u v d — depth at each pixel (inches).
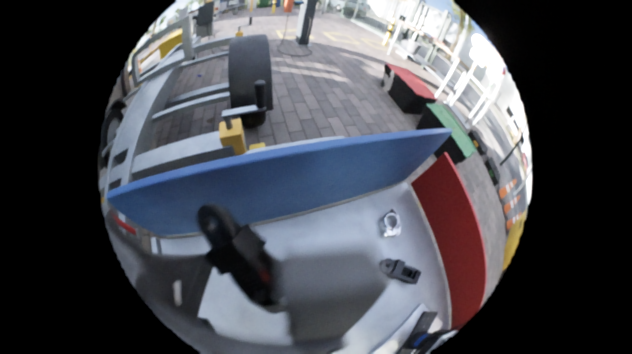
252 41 25.63
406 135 8.84
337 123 50.54
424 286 11.80
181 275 2.61
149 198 5.45
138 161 14.78
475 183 51.07
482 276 6.87
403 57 120.26
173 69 27.18
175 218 8.09
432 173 14.56
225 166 6.04
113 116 17.72
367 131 51.18
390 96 67.19
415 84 56.96
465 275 9.44
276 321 9.14
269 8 212.76
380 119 55.98
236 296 9.66
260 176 7.42
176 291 2.11
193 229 10.56
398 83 58.88
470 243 9.84
